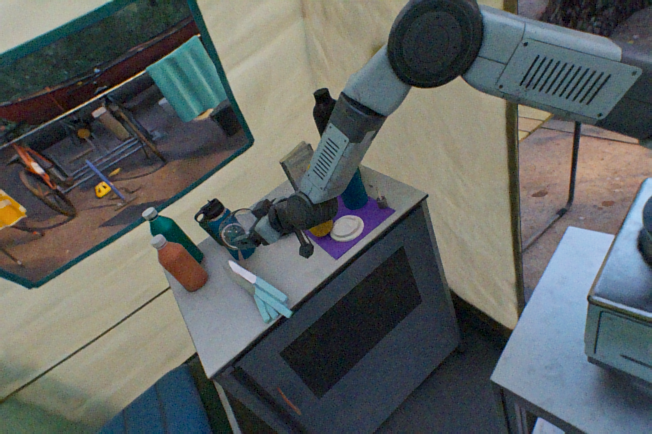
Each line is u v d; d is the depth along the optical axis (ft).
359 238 3.105
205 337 2.964
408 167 3.850
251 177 4.434
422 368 4.473
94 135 3.025
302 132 4.637
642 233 1.785
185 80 3.206
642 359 1.728
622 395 2.028
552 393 2.131
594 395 2.065
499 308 4.181
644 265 1.679
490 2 2.114
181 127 3.492
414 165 3.727
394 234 3.193
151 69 2.967
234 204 4.487
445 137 3.058
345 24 3.223
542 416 2.184
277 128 4.313
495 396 2.411
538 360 2.267
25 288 3.534
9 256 3.252
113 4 2.467
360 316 3.390
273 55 3.735
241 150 4.115
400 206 3.218
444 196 3.641
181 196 3.920
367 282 3.249
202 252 3.774
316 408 3.577
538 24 1.323
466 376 4.758
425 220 3.354
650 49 1.346
